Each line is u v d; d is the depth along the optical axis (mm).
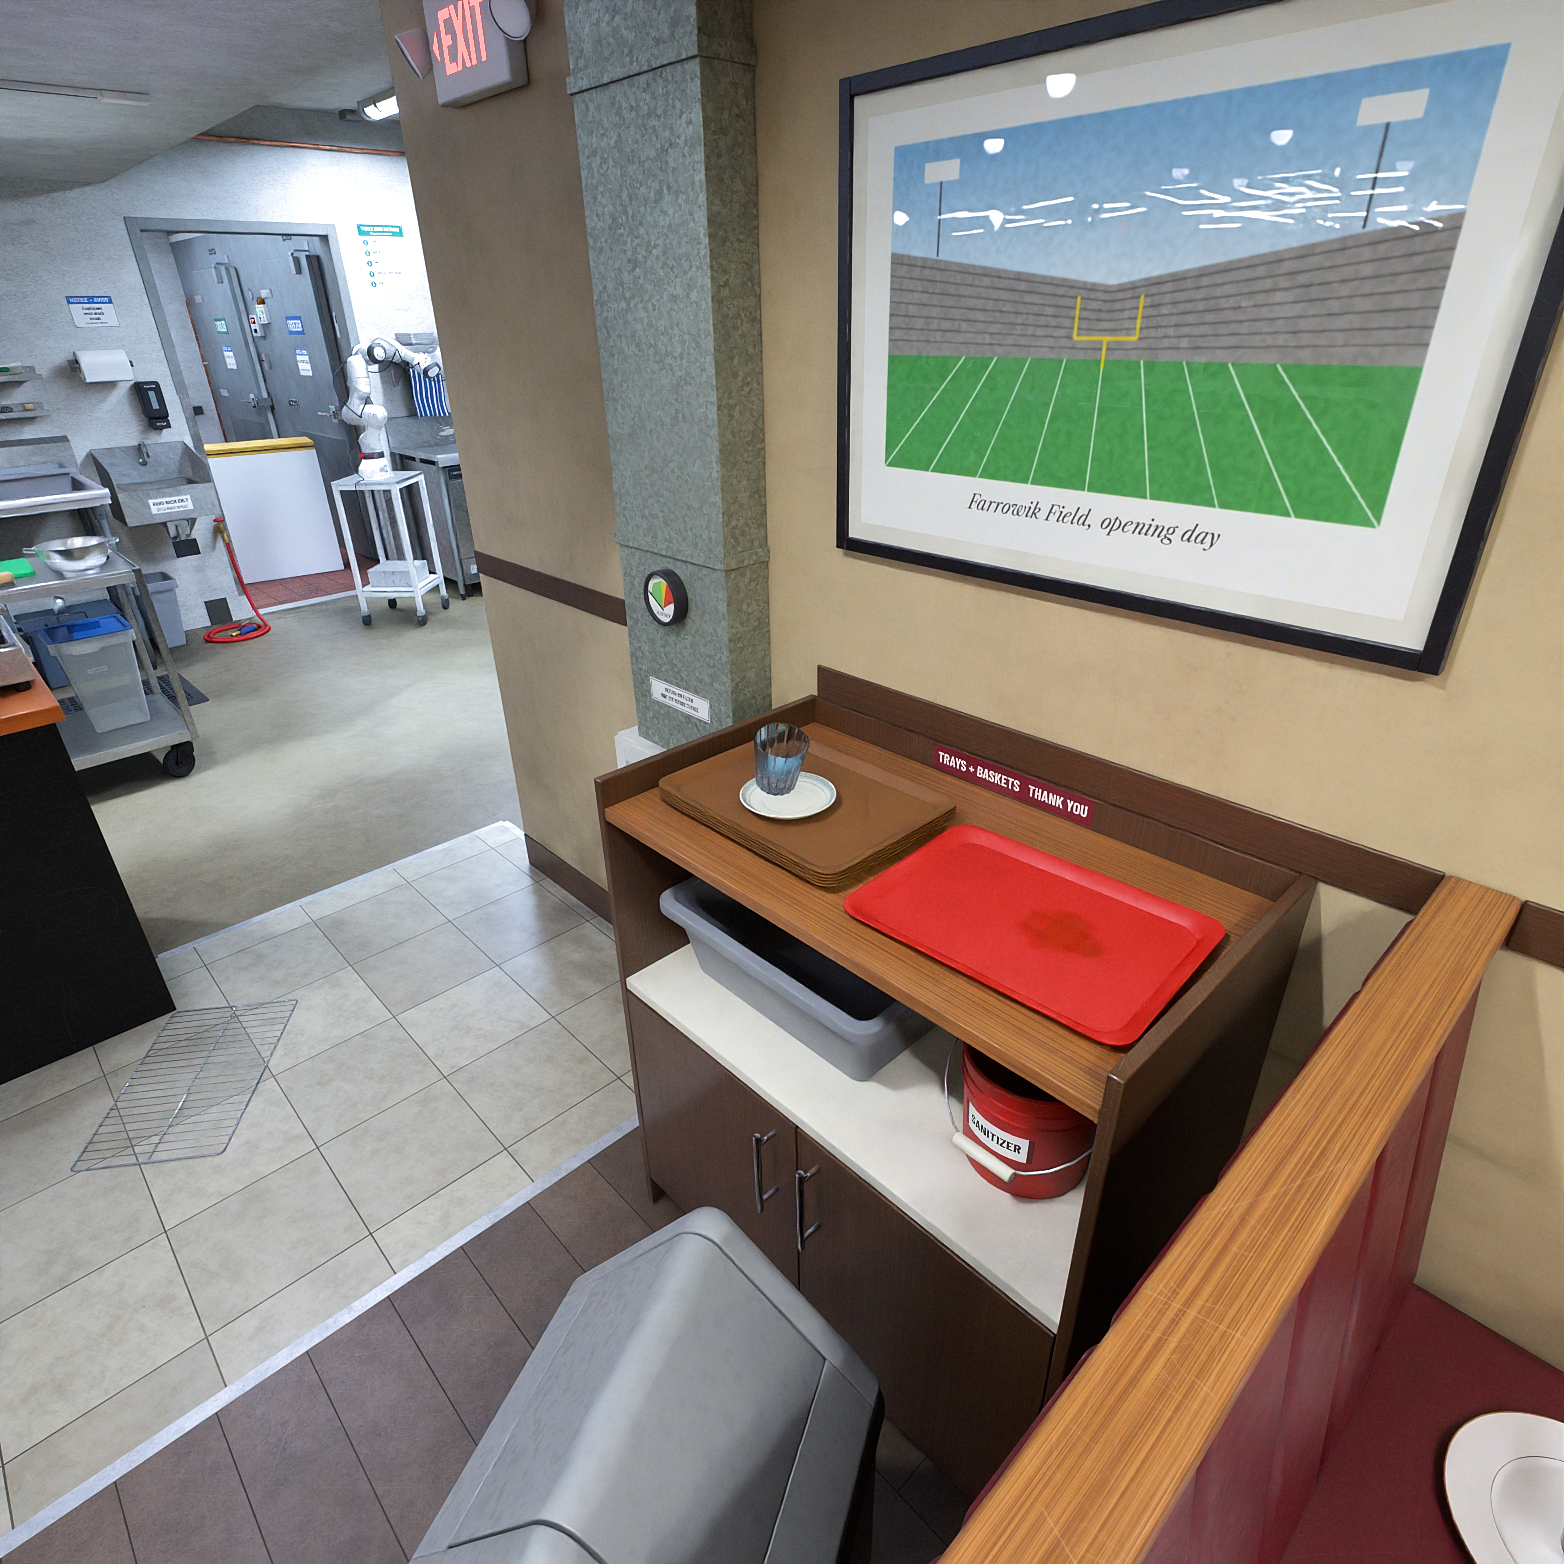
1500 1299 1192
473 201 2060
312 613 5831
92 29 2233
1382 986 887
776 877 1297
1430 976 899
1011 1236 1179
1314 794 1150
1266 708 1157
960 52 1143
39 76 2644
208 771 3821
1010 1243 1170
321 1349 1670
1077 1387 567
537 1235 1867
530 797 2943
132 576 3415
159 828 3401
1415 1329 1186
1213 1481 655
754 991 1523
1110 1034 981
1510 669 961
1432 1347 1166
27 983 2237
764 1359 884
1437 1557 972
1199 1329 597
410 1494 1462
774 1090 1407
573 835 2801
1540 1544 974
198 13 2135
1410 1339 1175
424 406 5919
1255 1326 598
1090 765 1366
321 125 5220
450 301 2277
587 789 2627
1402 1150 914
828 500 1581
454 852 3203
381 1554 1392
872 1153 1298
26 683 2163
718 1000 1592
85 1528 1430
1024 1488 519
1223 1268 634
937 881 1271
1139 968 1096
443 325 2342
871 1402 949
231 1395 1601
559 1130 2105
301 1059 2325
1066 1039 1001
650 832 1417
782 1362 896
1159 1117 1012
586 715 2482
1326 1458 1025
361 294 5632
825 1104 1380
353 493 6866
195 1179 2007
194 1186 1991
